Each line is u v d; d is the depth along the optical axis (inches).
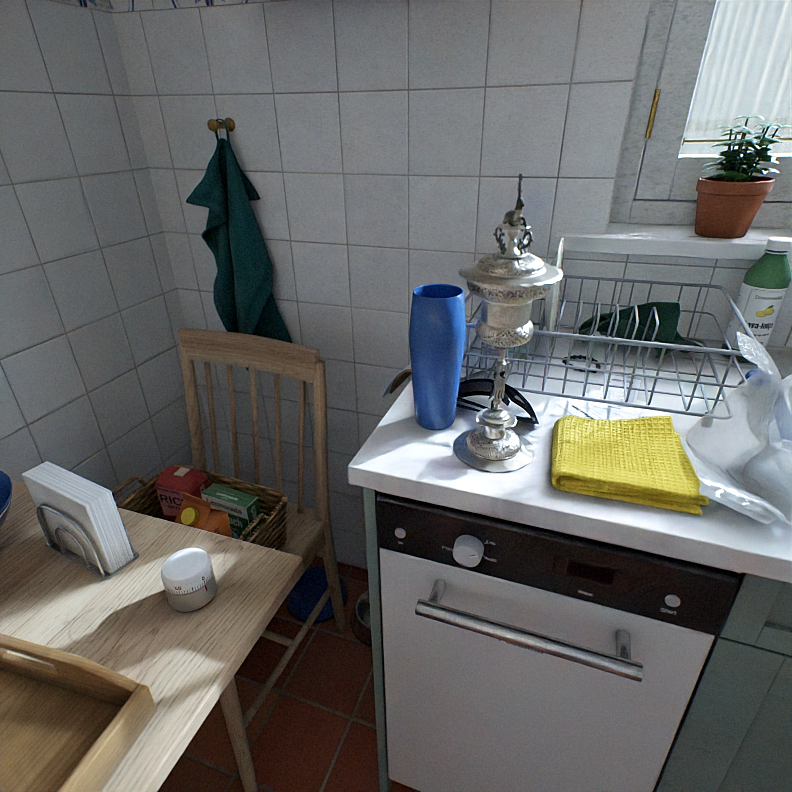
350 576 67.15
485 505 25.38
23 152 40.43
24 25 39.39
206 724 51.55
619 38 34.79
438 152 41.66
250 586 28.79
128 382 52.90
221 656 25.17
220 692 24.39
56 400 45.90
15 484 37.23
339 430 58.65
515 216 22.32
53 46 41.48
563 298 40.88
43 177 42.07
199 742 50.14
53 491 28.47
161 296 55.26
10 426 42.55
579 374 36.26
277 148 46.03
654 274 40.43
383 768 43.74
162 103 47.82
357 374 54.25
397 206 44.74
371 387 54.41
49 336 44.41
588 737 32.32
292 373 45.96
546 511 24.31
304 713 52.21
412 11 37.99
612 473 24.97
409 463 27.45
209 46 44.05
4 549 31.73
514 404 32.74
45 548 31.71
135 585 29.06
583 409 31.96
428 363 27.86
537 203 40.90
